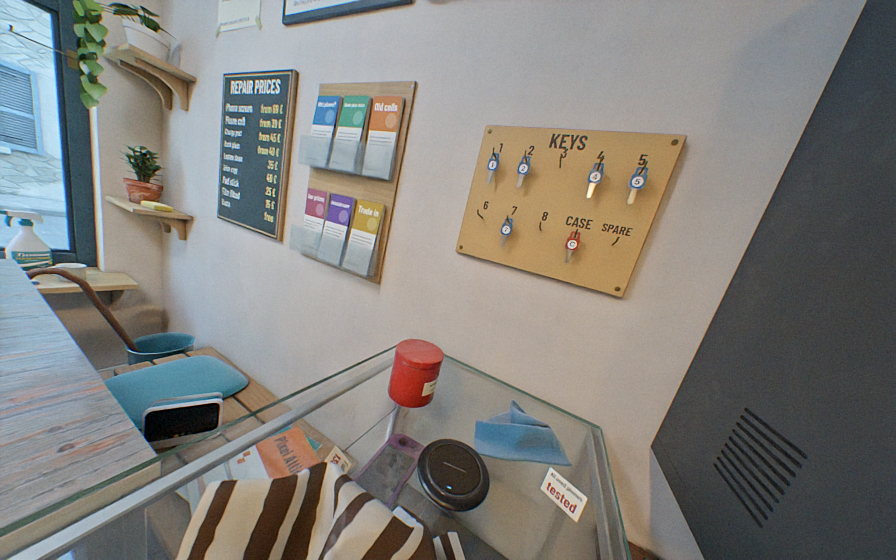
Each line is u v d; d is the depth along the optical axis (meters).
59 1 1.017
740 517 0.274
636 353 0.488
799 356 0.269
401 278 0.715
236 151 0.984
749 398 0.311
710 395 0.377
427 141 0.643
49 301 1.146
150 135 1.257
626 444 0.509
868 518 0.183
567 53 0.494
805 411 0.246
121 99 1.154
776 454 0.259
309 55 0.795
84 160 1.173
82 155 1.165
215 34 1.004
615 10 0.457
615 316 0.498
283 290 0.960
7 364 0.384
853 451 0.203
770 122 0.387
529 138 0.523
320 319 0.882
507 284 0.585
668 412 0.466
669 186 0.445
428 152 0.644
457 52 0.589
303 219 0.875
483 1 0.554
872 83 0.291
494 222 0.570
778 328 0.304
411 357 0.417
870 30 0.316
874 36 0.308
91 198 1.220
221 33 0.990
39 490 0.257
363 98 0.691
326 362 0.888
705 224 0.429
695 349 0.449
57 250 1.190
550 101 0.514
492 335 0.612
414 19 0.629
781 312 0.307
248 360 1.115
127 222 1.275
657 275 0.464
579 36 0.484
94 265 1.287
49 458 0.285
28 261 1.066
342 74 0.744
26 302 0.532
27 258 1.062
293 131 0.858
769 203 0.389
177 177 1.258
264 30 0.878
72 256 1.222
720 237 0.423
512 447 0.389
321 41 0.768
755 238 0.394
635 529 0.515
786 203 0.356
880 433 0.192
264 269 1.002
